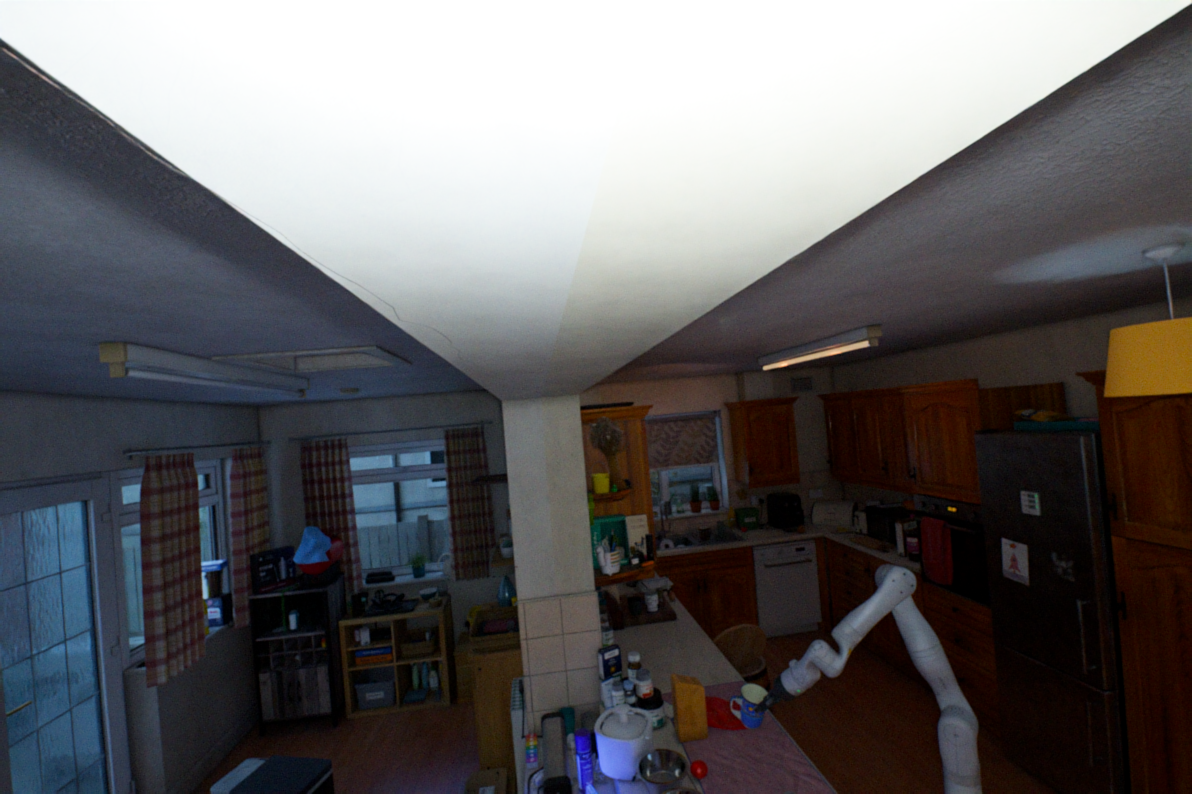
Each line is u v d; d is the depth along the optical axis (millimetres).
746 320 2042
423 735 3539
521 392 1722
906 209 938
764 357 3617
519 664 2990
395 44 137
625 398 5078
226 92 149
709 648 2565
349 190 218
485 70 151
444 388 4101
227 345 1652
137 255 840
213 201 683
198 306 1175
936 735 3059
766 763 1691
